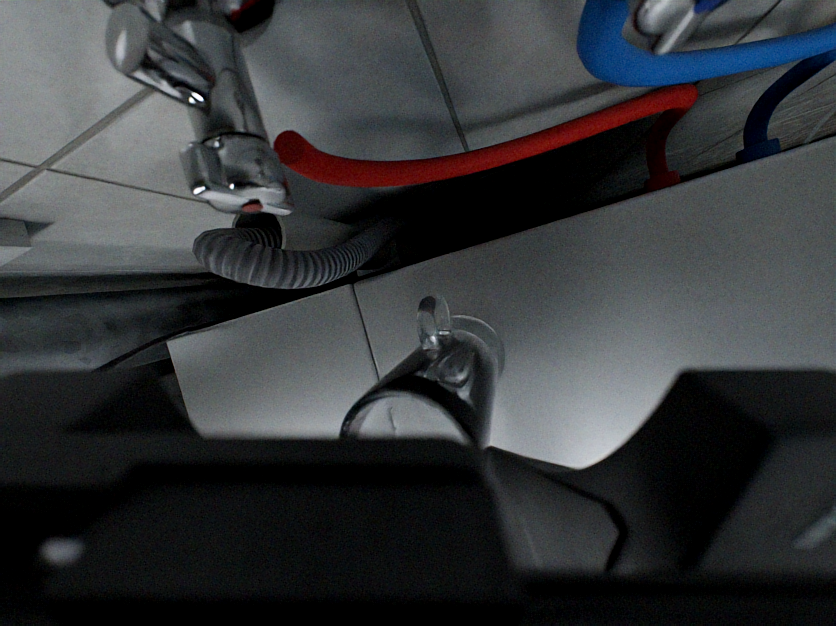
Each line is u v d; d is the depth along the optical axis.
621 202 0.204
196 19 0.088
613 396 0.218
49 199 0.190
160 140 0.165
